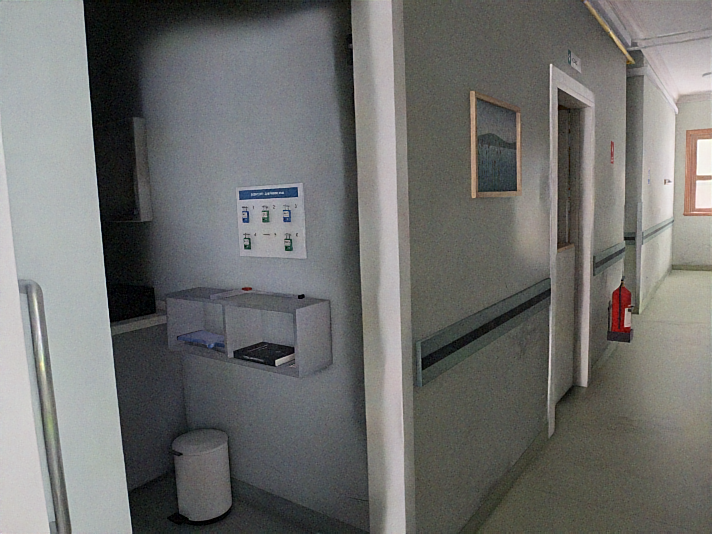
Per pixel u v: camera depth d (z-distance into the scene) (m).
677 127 9.079
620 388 3.820
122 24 2.681
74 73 0.953
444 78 1.828
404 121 1.597
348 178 1.968
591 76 3.660
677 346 4.779
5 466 0.739
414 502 1.750
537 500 2.457
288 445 2.327
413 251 1.697
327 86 1.974
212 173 2.405
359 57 1.597
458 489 2.069
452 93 1.883
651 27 5.116
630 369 4.219
